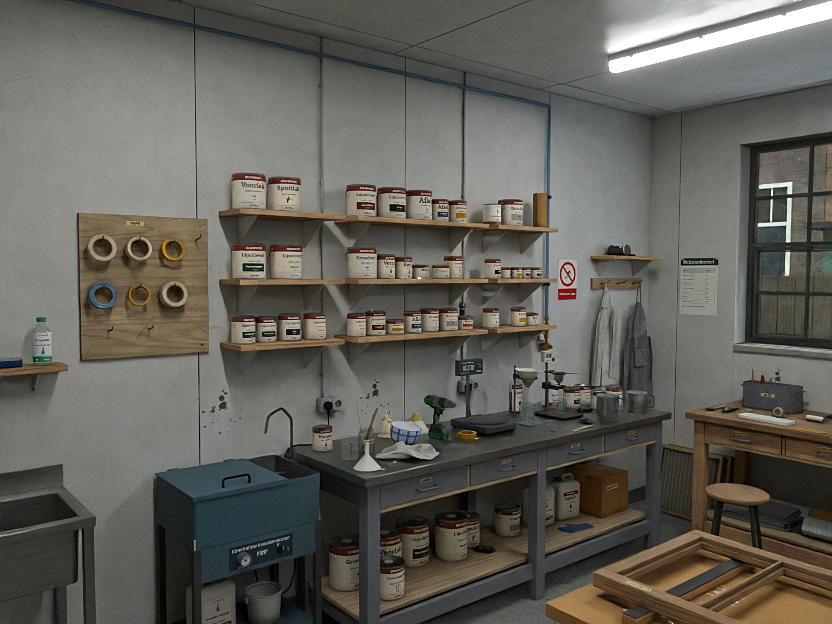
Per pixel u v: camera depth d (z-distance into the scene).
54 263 2.940
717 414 4.548
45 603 2.977
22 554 2.502
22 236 2.863
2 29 2.787
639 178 5.470
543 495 3.907
